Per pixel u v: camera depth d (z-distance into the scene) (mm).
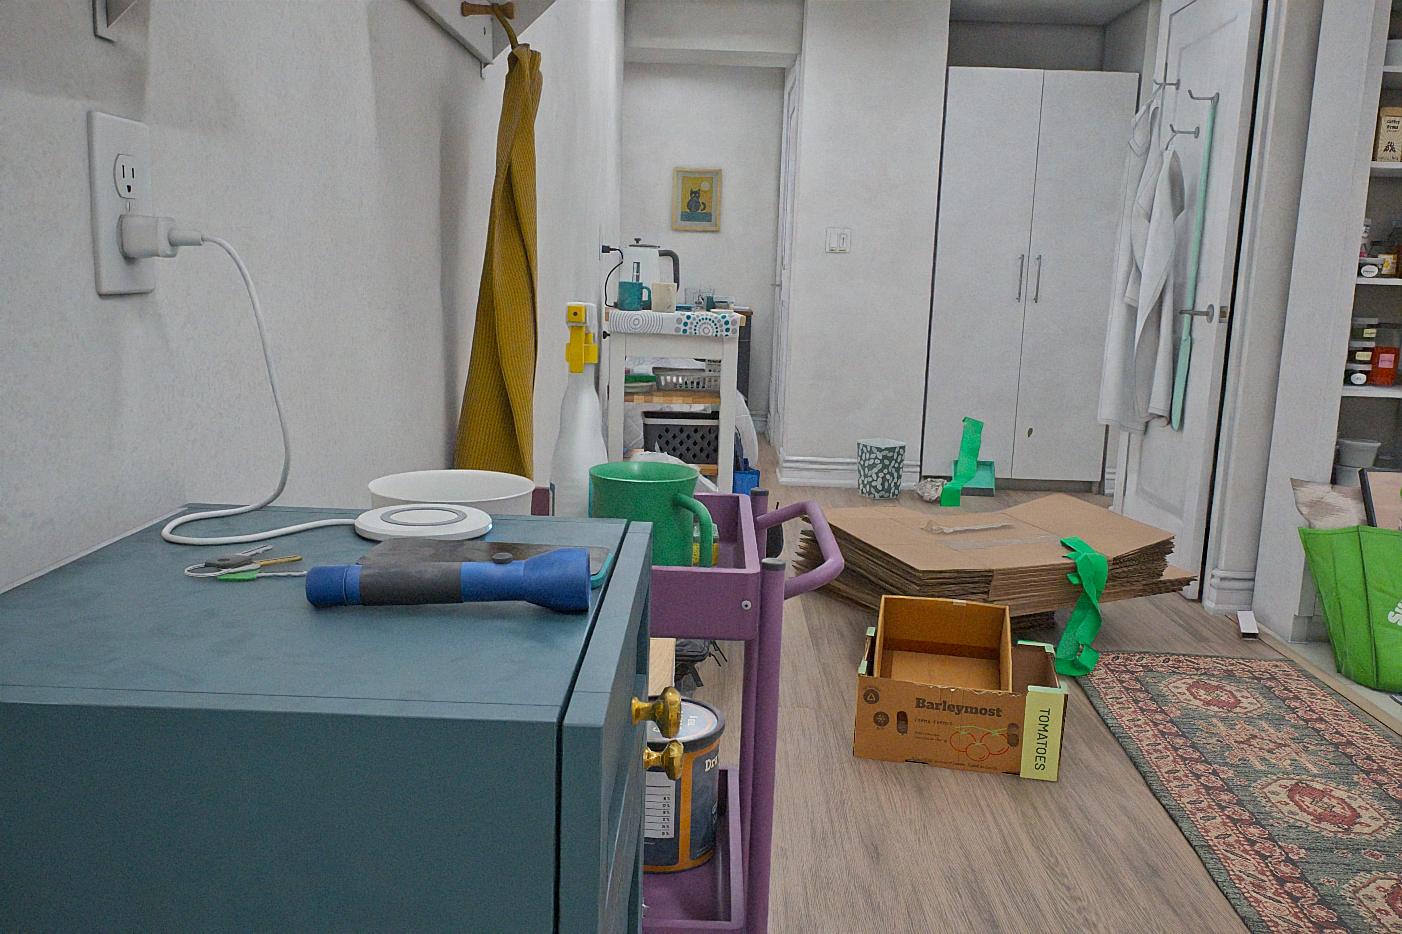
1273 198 3510
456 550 729
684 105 7099
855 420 5641
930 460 5676
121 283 765
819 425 5648
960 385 5612
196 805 497
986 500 5466
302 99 1097
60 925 507
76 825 499
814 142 5424
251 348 998
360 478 1324
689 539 1064
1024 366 5593
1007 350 5581
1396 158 3212
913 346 5578
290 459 818
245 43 962
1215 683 3053
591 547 749
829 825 2208
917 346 5578
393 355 1442
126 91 773
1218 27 3812
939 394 5621
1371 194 3465
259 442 1023
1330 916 1940
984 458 5671
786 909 1913
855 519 3297
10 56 646
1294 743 2670
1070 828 2230
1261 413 3620
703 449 3864
